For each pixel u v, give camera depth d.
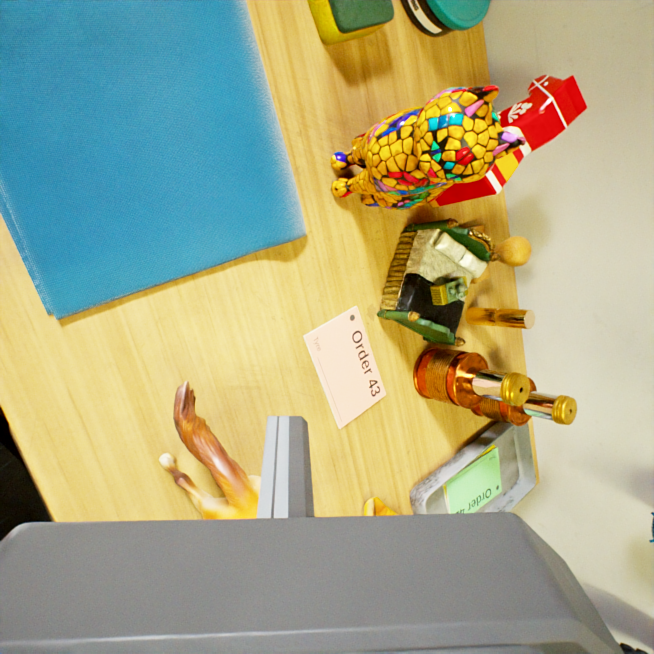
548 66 0.493
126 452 0.337
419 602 0.071
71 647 0.063
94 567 0.074
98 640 0.063
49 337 0.302
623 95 0.449
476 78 0.518
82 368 0.315
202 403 0.367
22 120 0.277
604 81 0.458
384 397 0.481
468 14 0.446
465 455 0.546
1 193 0.278
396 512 0.507
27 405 0.298
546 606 0.071
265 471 0.117
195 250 0.348
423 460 0.525
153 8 0.313
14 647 0.062
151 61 0.317
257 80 0.348
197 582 0.072
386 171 0.336
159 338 0.343
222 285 0.368
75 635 0.064
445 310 0.461
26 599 0.068
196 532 0.081
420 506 0.501
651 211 0.464
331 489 0.451
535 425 0.668
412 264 0.447
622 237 0.493
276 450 0.127
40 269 0.289
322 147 0.410
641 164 0.457
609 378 0.558
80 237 0.300
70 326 0.309
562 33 0.472
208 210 0.350
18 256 0.288
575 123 0.491
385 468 0.491
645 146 0.450
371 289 0.457
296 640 0.065
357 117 0.429
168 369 0.349
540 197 0.549
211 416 0.373
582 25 0.456
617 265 0.507
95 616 0.066
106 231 0.310
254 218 0.366
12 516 0.862
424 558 0.078
